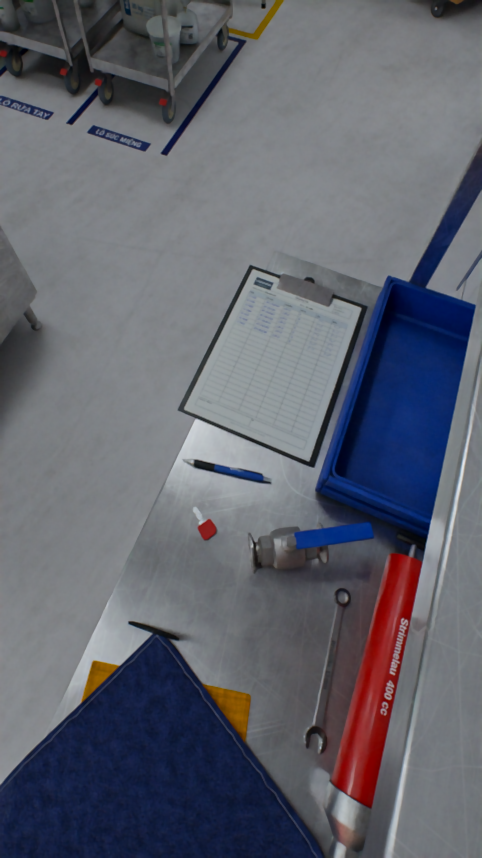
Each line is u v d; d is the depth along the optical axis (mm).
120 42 2345
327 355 733
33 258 1987
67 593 1415
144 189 2183
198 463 646
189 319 1865
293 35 2778
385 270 1996
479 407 230
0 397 1697
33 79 2538
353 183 2229
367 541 614
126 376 1746
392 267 2004
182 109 2450
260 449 667
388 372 721
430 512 627
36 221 2081
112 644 556
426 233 2095
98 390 1718
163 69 2252
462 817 161
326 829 485
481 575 195
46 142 2314
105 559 1460
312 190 2202
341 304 777
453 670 180
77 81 2461
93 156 2276
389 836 159
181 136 2354
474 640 185
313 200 2173
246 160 2285
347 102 2504
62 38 2229
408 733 172
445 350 741
